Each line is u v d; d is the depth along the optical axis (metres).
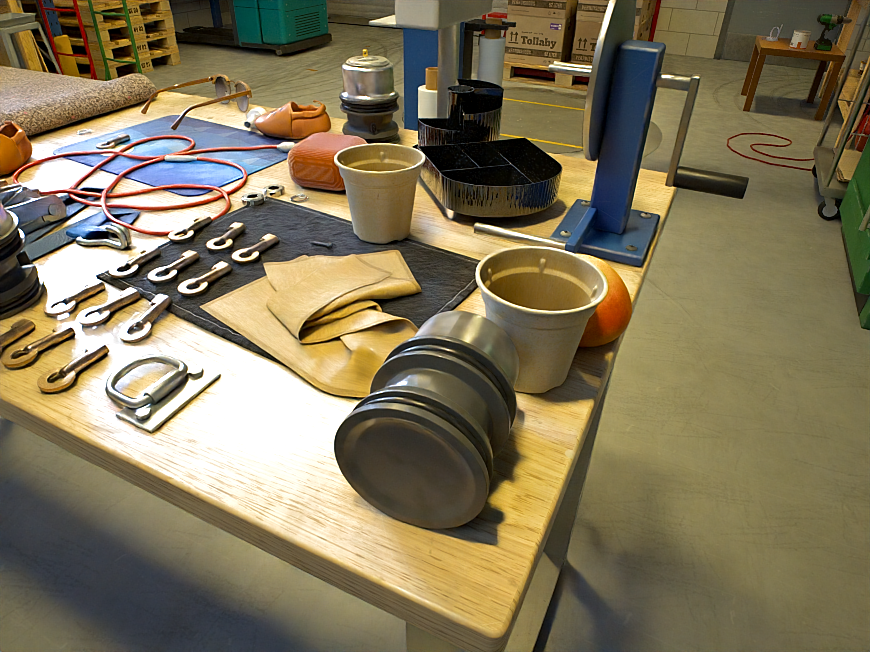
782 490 1.472
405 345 0.364
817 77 4.456
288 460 0.390
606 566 1.297
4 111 0.902
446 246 0.639
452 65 1.205
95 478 1.477
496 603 0.311
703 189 0.586
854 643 1.156
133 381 0.453
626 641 1.162
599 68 0.510
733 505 1.434
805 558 1.314
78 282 0.570
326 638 1.161
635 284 0.580
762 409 1.714
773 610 1.214
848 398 1.756
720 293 2.237
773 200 2.978
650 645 1.155
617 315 0.476
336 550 0.336
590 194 0.762
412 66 2.707
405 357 0.346
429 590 0.317
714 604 1.225
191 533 1.352
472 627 0.302
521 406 0.436
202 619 1.187
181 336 0.501
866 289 2.043
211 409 0.429
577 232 0.585
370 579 0.324
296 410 0.429
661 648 1.150
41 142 0.911
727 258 2.465
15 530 1.347
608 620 1.197
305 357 0.472
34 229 0.654
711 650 1.147
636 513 1.413
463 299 0.550
